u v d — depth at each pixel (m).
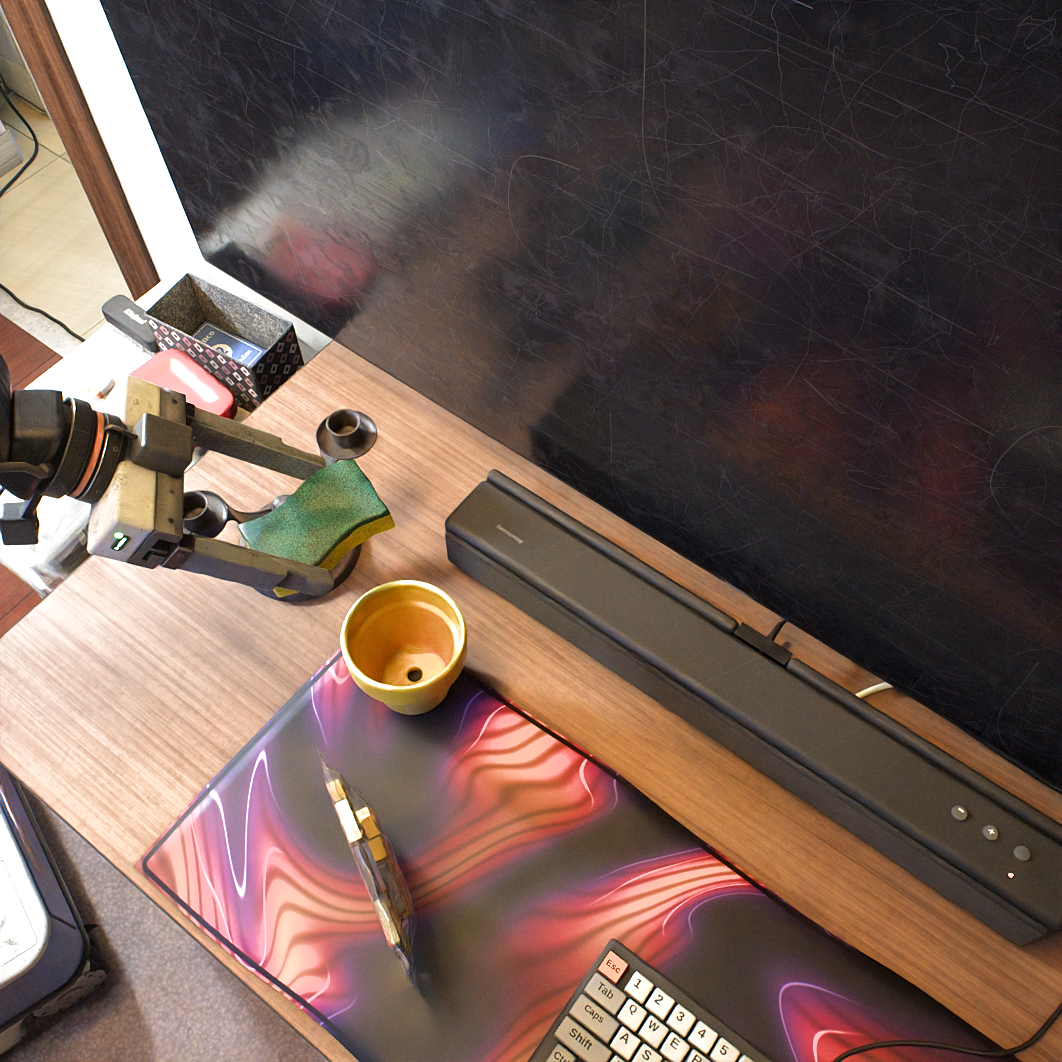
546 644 0.978
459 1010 0.814
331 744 0.925
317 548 0.818
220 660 0.969
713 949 0.837
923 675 0.851
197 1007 1.465
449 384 1.001
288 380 1.140
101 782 0.910
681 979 0.826
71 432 0.691
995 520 0.665
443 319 0.917
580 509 1.055
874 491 0.719
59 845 1.580
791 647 0.977
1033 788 0.908
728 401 0.748
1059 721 0.780
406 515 1.051
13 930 1.258
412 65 0.697
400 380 1.066
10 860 1.301
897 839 0.833
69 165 2.367
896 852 0.851
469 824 0.889
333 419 0.938
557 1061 0.774
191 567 0.747
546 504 0.981
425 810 0.895
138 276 1.498
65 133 1.306
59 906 1.344
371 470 1.079
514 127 0.678
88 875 1.557
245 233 1.039
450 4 0.634
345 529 0.825
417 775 0.911
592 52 0.592
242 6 0.767
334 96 0.777
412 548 1.031
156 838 0.885
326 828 0.887
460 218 0.790
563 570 0.944
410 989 0.822
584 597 0.930
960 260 0.540
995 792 0.841
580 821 0.890
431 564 1.022
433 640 0.947
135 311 1.260
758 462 0.779
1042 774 0.848
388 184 0.817
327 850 0.877
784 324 0.655
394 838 0.883
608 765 0.918
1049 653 0.729
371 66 0.724
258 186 0.951
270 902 0.856
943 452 0.650
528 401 0.929
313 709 0.941
